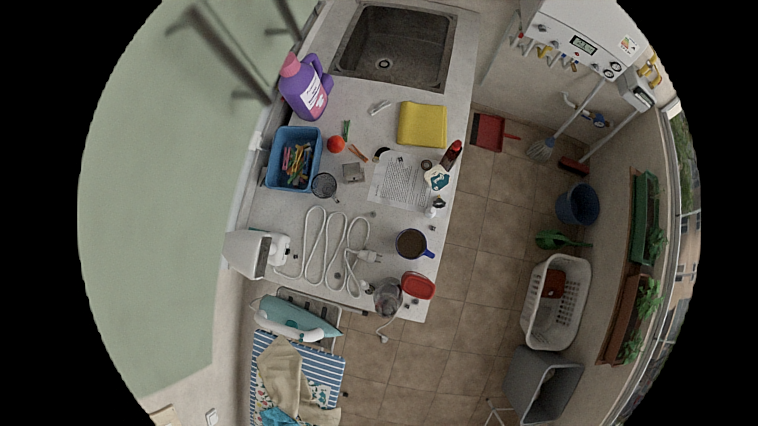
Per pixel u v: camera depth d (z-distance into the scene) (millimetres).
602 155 1513
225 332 830
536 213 1736
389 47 1132
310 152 840
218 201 259
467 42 914
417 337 1683
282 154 866
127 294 130
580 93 1201
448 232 1742
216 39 132
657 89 675
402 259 844
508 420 1582
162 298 181
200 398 617
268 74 281
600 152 1542
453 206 1757
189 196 209
